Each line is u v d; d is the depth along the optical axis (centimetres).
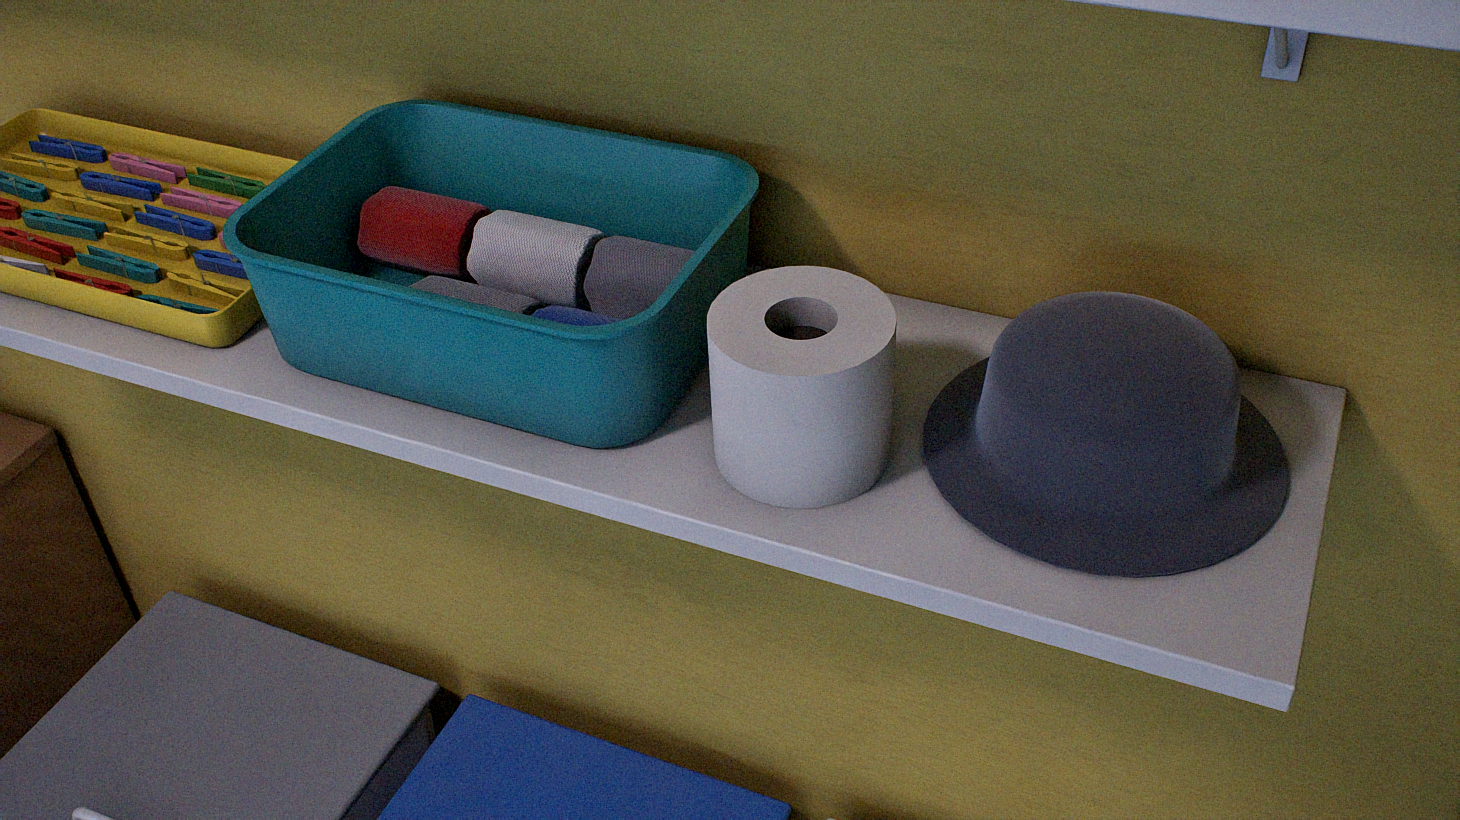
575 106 101.7
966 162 91.4
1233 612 75.7
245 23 110.1
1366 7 51.0
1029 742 122.7
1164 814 121.1
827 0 88.6
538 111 103.4
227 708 148.7
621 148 98.5
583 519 129.7
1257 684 72.5
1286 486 82.4
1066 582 77.9
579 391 84.6
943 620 118.0
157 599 173.3
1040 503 80.8
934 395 90.9
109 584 170.5
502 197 105.4
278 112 114.5
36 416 159.0
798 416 78.9
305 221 98.1
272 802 139.4
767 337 79.9
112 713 148.8
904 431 88.3
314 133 114.2
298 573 156.0
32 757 144.8
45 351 100.8
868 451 82.4
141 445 153.5
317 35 107.8
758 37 92.2
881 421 82.1
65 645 166.2
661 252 94.3
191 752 144.5
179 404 145.7
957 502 82.4
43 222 109.8
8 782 142.6
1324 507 81.6
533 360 84.4
